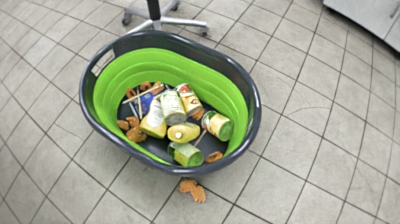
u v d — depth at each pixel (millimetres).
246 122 727
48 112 972
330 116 950
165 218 771
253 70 1064
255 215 771
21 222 718
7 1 1591
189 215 776
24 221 722
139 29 1040
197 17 1240
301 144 893
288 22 1234
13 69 1118
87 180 829
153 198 805
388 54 1161
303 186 812
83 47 1158
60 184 815
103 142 905
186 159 769
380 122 929
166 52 867
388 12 955
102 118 751
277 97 996
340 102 984
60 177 829
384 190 769
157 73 960
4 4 1571
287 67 1075
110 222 757
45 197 784
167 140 906
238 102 788
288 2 1334
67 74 1074
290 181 824
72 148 890
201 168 586
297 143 895
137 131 850
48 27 1275
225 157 601
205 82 866
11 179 807
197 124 937
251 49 1125
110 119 849
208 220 767
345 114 953
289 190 808
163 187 824
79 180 828
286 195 800
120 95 949
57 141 904
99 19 1266
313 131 918
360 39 1205
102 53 786
